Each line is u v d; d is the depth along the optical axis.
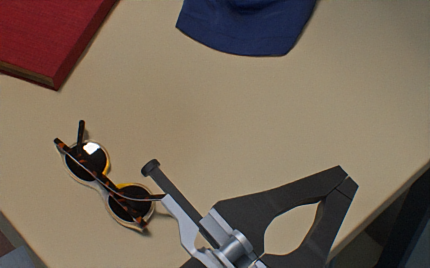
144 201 0.696
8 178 0.720
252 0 0.816
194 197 0.704
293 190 0.443
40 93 0.779
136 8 0.846
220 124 0.751
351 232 0.682
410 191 1.126
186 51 0.808
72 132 0.750
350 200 0.444
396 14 0.832
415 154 0.726
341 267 1.360
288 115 0.756
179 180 0.715
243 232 0.433
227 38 0.811
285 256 0.431
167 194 0.444
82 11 0.810
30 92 0.780
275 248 0.672
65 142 0.743
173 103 0.768
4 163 0.730
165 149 0.736
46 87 0.781
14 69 0.791
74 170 0.719
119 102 0.770
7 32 0.793
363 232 1.400
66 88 0.782
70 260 0.669
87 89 0.781
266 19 0.819
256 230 0.434
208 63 0.797
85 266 0.666
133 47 0.813
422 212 1.136
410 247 1.262
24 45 0.783
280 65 0.794
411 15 0.831
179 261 0.667
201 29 0.820
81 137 0.726
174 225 0.687
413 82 0.777
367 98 0.766
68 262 0.668
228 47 0.807
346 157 0.726
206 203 0.700
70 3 0.817
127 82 0.785
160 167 0.724
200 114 0.759
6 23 0.800
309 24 0.827
